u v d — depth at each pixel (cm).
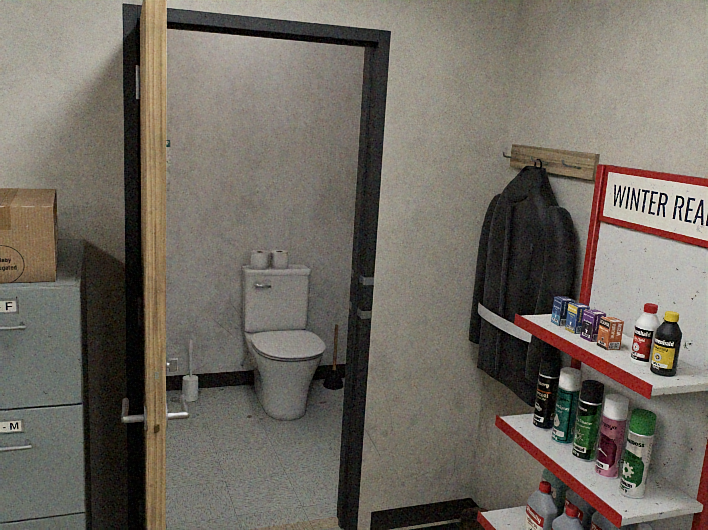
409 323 291.1
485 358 280.1
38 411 183.2
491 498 304.7
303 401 414.1
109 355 253.0
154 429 173.8
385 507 307.7
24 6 219.9
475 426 314.1
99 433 258.1
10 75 222.9
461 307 297.7
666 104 206.6
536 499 217.8
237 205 432.9
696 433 192.5
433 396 303.1
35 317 177.8
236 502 324.6
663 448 204.0
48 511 190.0
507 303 263.7
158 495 179.1
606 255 225.7
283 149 434.6
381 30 259.2
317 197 448.8
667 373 180.5
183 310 436.3
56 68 226.7
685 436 196.2
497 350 269.4
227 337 449.8
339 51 432.6
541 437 222.2
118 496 266.0
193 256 430.9
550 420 226.7
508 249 259.9
